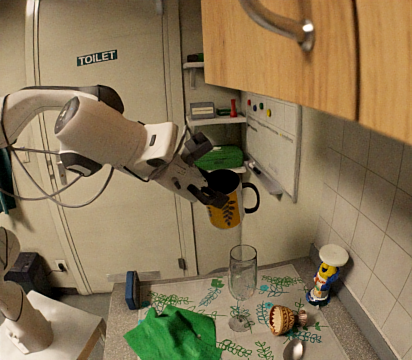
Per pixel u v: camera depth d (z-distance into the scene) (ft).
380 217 1.528
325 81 0.419
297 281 2.296
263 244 4.376
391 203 1.411
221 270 5.891
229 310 2.048
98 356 4.267
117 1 3.798
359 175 1.744
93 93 1.522
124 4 3.848
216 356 1.620
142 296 2.217
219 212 1.943
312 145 2.479
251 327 1.863
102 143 1.267
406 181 1.260
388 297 1.395
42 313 2.527
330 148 2.108
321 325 1.781
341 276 2.030
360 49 0.307
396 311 1.290
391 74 0.258
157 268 5.967
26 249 5.259
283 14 0.515
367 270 1.666
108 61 4.212
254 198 4.683
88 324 2.493
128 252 5.693
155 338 1.773
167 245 5.772
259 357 1.593
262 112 3.702
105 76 4.304
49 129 4.443
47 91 1.490
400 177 1.311
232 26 0.947
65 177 4.830
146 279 6.033
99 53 4.120
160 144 1.354
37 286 4.848
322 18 0.376
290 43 0.518
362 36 0.292
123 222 5.406
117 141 1.314
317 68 0.436
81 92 1.548
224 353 1.653
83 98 1.214
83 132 1.195
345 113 0.379
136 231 5.530
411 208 1.225
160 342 1.731
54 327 2.365
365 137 1.621
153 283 2.384
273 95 0.669
